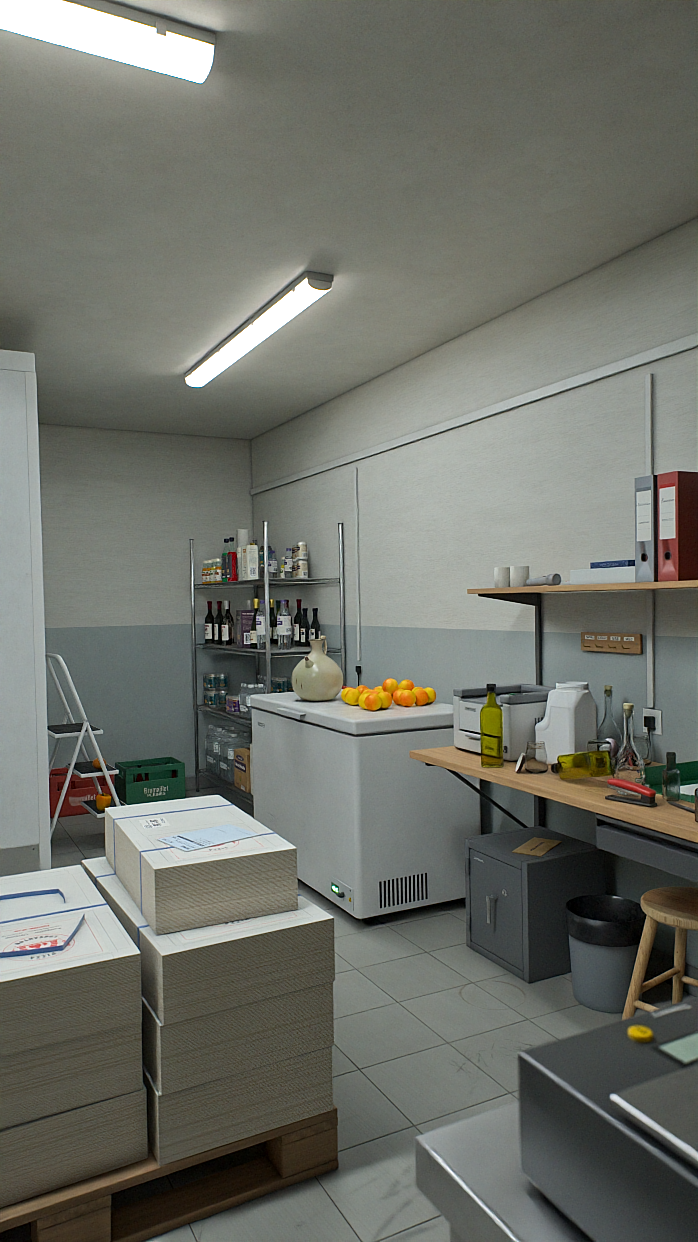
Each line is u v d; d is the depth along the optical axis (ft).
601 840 8.021
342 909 12.459
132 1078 6.171
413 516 14.533
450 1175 2.209
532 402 11.719
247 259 10.111
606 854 10.741
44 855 11.932
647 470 9.897
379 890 11.715
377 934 11.502
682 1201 1.711
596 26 6.154
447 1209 2.227
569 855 10.204
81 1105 6.013
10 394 11.629
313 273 10.511
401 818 11.852
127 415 18.250
